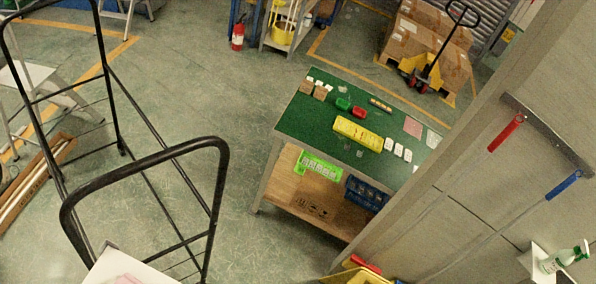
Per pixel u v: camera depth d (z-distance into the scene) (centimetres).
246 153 239.2
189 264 207.4
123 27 304.4
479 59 315.3
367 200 196.4
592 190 60.3
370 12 355.3
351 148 145.7
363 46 311.4
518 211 90.7
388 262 165.6
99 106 255.5
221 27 306.3
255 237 214.8
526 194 83.1
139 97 259.5
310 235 216.5
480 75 326.3
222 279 204.5
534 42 45.4
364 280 145.0
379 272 168.8
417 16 267.3
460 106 287.0
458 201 107.8
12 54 291.3
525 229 93.6
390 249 156.5
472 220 109.9
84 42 293.9
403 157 146.2
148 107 254.9
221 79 270.3
